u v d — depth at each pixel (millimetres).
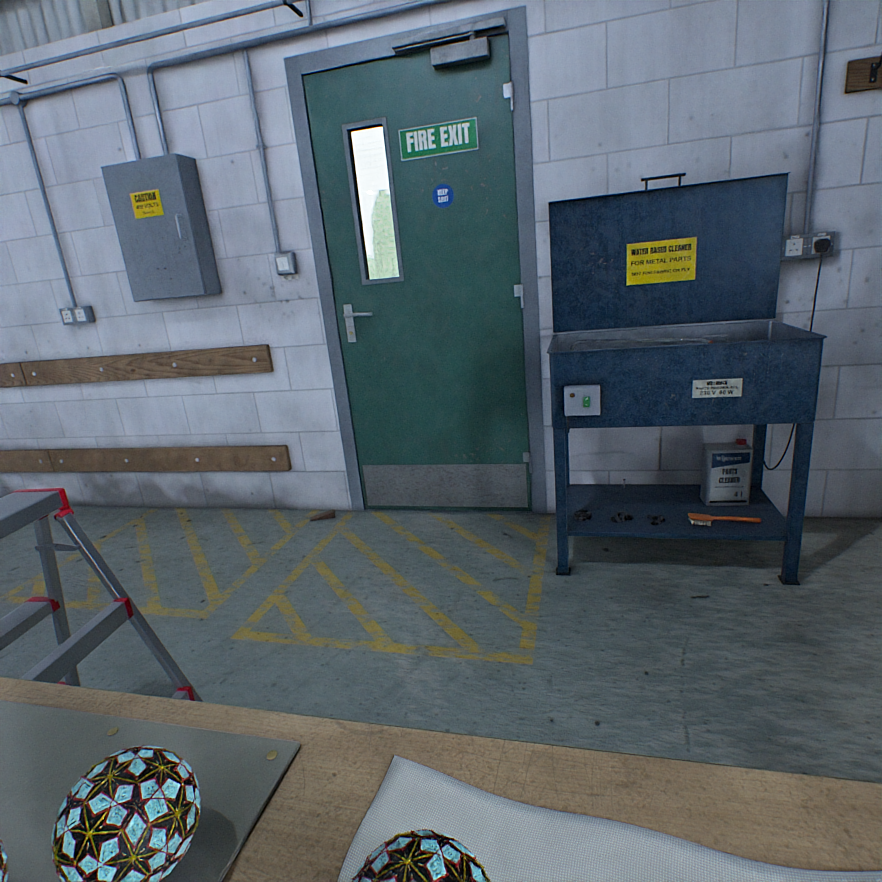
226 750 402
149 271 2662
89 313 2947
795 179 2054
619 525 2116
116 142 2647
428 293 2517
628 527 2093
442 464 2763
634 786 348
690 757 1325
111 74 2508
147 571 2512
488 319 2489
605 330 2327
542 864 307
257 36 2349
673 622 1817
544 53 2121
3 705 470
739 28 1957
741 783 343
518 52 2137
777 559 2118
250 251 2656
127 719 441
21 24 2681
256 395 2894
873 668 1539
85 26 2614
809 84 1958
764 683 1526
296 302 2680
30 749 419
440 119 2282
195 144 2558
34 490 1275
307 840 334
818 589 1912
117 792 292
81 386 3151
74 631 2095
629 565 2179
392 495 2886
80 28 2631
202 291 2627
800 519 1883
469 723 1490
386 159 2378
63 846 282
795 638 1687
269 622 2035
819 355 1714
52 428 3300
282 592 2229
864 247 2068
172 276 2641
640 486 2455
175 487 3214
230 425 2990
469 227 2386
